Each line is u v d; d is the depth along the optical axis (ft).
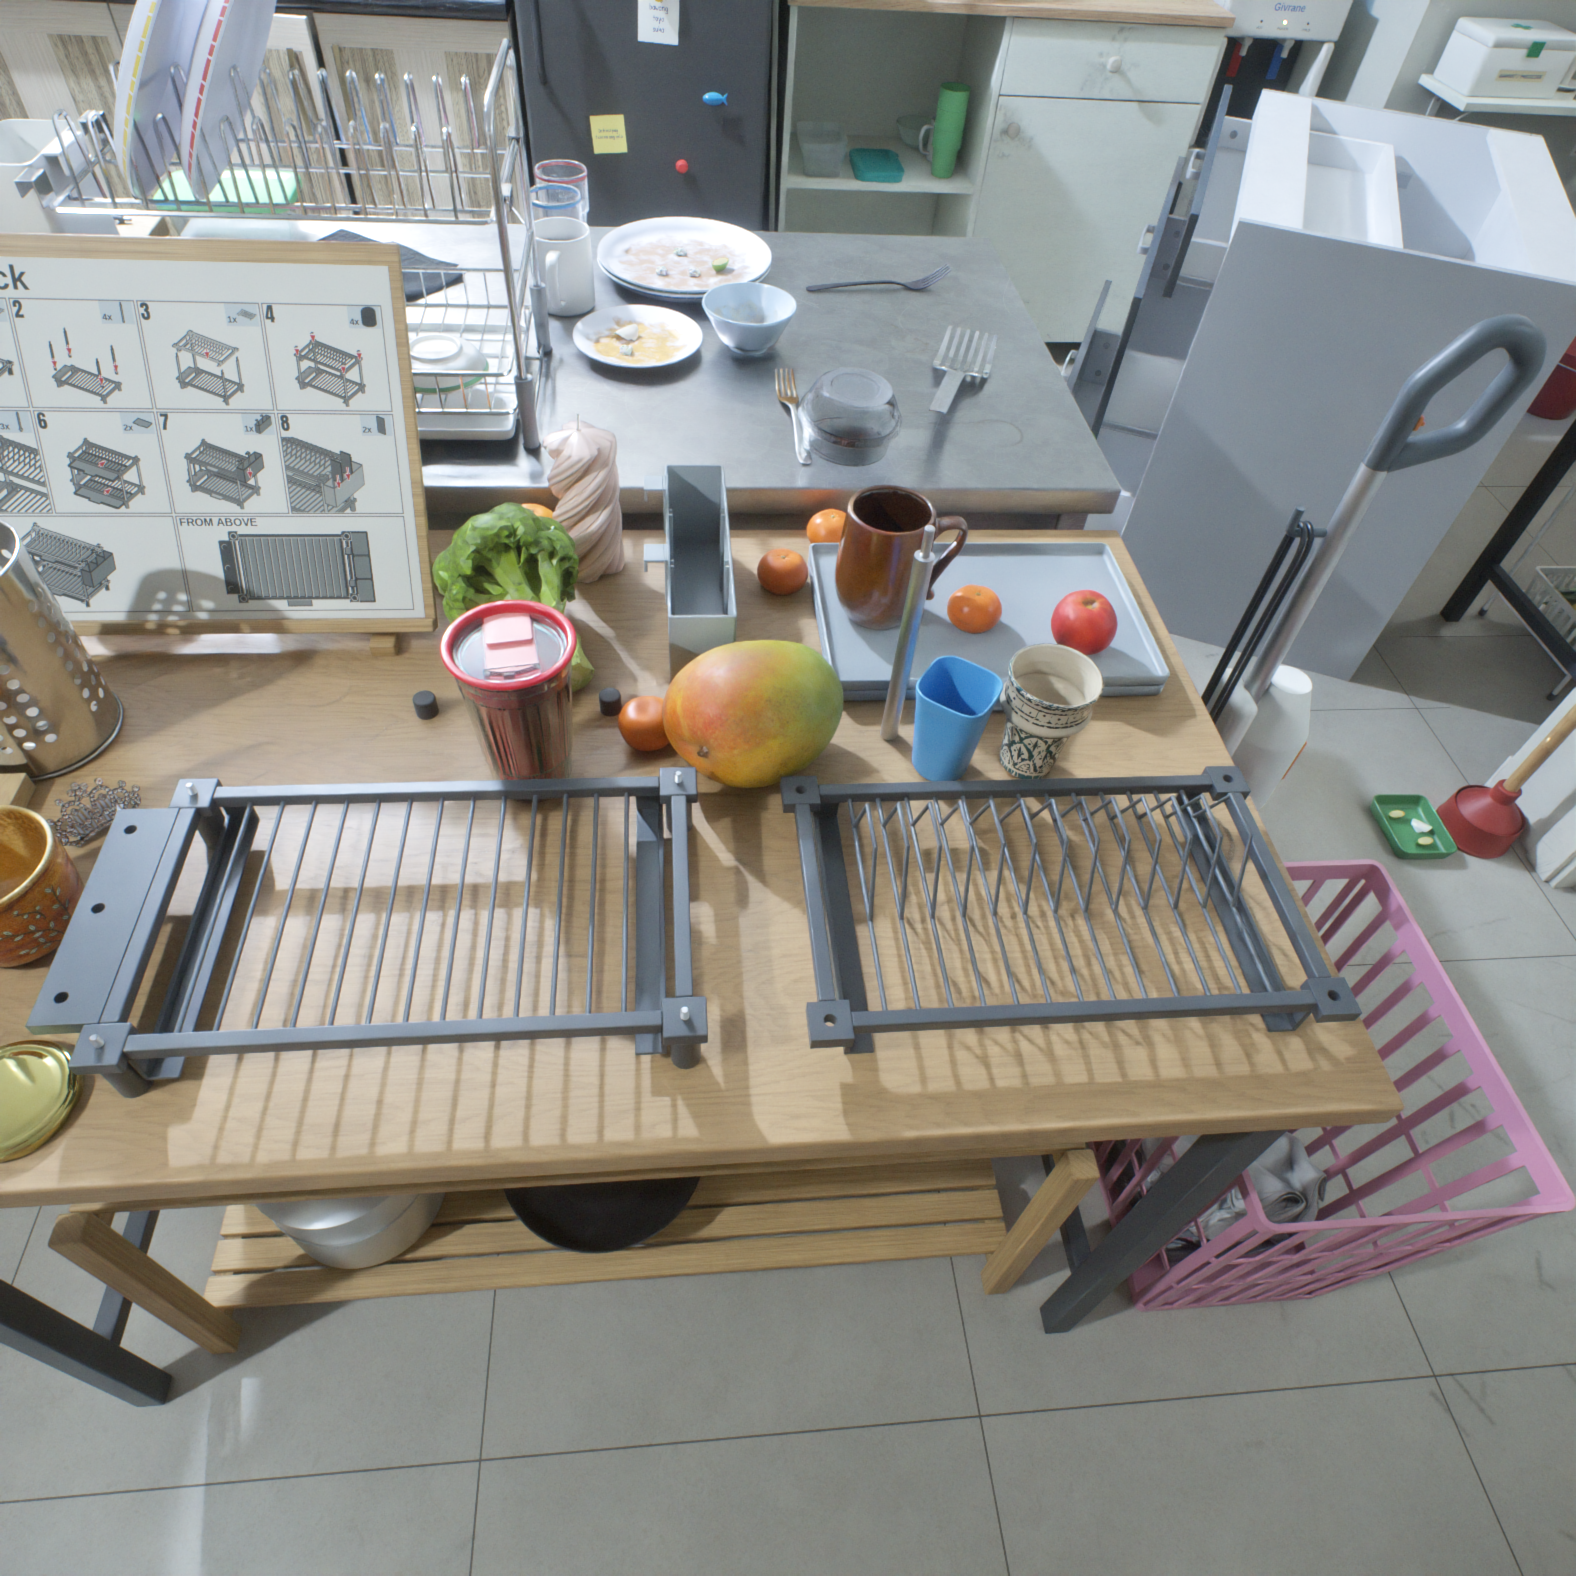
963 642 3.326
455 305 4.128
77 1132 2.200
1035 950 2.504
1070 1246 4.070
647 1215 4.294
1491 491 8.968
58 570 3.046
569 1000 2.472
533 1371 4.147
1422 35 7.930
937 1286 4.448
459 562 2.928
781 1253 4.279
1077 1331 4.363
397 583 3.157
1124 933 2.552
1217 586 7.044
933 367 4.371
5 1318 3.077
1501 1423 4.231
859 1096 2.357
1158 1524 3.936
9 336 2.834
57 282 2.804
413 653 3.227
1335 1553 3.909
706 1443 4.021
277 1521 3.783
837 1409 4.123
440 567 2.995
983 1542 3.867
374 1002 2.261
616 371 4.190
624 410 3.997
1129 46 8.025
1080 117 8.373
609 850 2.771
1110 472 3.912
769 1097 2.342
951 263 5.079
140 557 3.057
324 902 2.419
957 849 2.844
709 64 7.380
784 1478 3.961
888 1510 3.914
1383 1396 4.270
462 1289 4.121
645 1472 3.947
